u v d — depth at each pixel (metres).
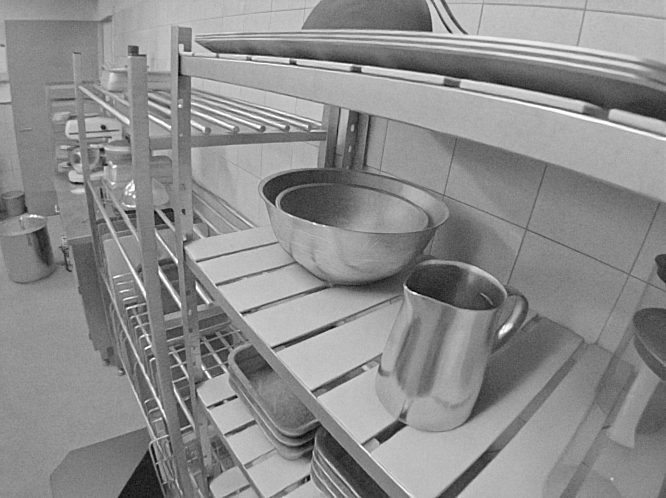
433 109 0.236
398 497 0.337
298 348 0.488
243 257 0.688
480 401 0.432
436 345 0.353
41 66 3.271
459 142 0.703
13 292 2.613
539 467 0.349
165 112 0.920
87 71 3.575
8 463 1.455
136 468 1.246
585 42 0.495
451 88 0.224
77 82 1.430
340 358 0.479
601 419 0.410
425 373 0.365
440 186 0.756
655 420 0.406
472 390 0.374
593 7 0.472
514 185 0.635
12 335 2.212
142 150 0.675
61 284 2.814
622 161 0.159
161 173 1.638
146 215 0.729
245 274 0.637
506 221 0.660
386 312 0.583
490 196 0.675
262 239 0.764
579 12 0.490
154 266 0.782
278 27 1.077
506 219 0.659
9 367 1.971
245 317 0.533
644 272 0.493
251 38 0.417
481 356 0.360
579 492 0.321
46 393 1.874
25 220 2.806
